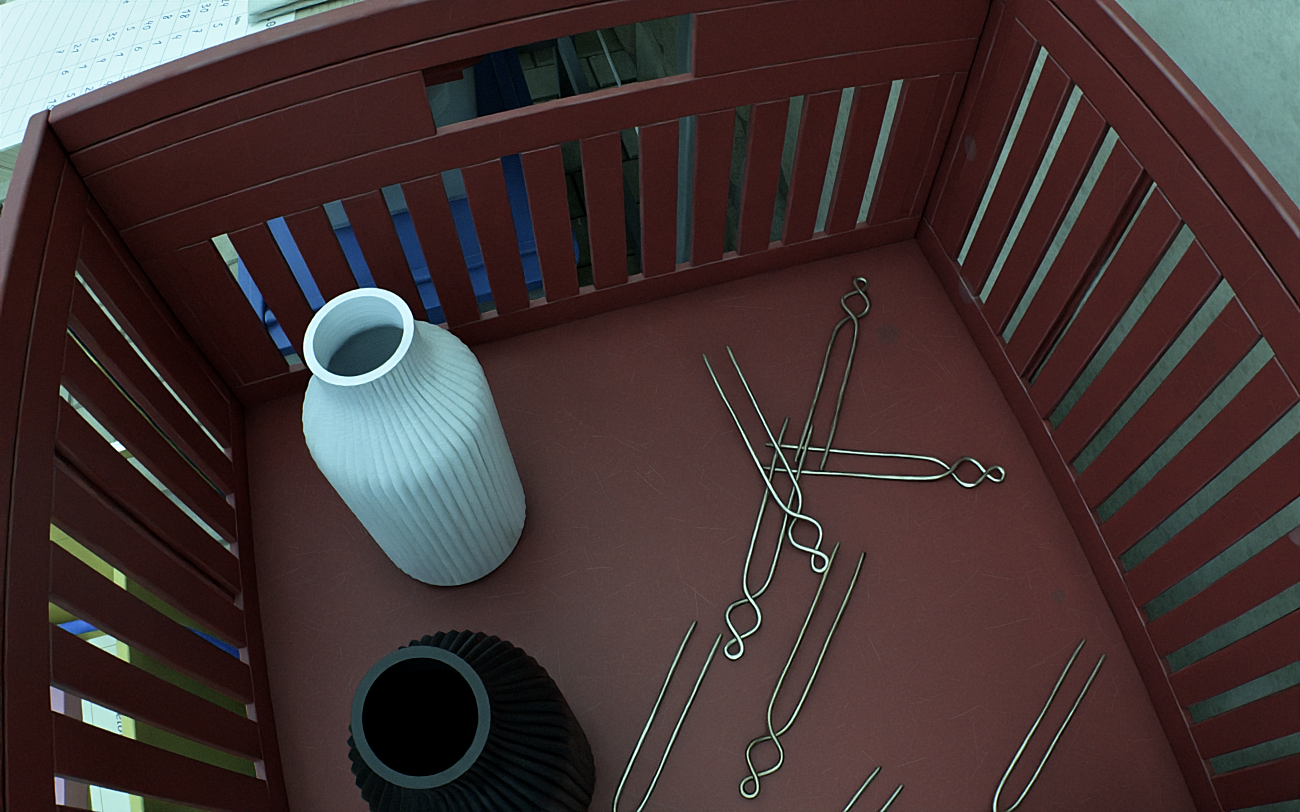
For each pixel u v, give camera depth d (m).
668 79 0.329
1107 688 0.339
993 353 0.417
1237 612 0.270
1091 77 0.286
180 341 0.348
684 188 0.747
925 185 0.431
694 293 0.451
